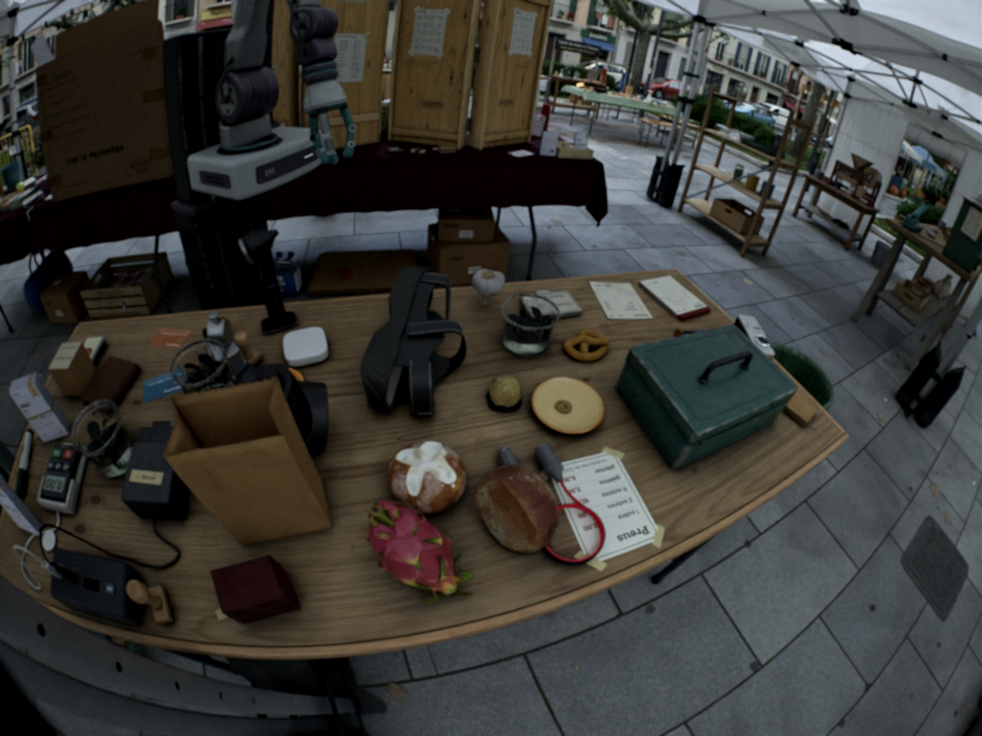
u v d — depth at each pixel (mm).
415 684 636
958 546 890
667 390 534
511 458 486
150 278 1452
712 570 1005
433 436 517
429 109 1664
